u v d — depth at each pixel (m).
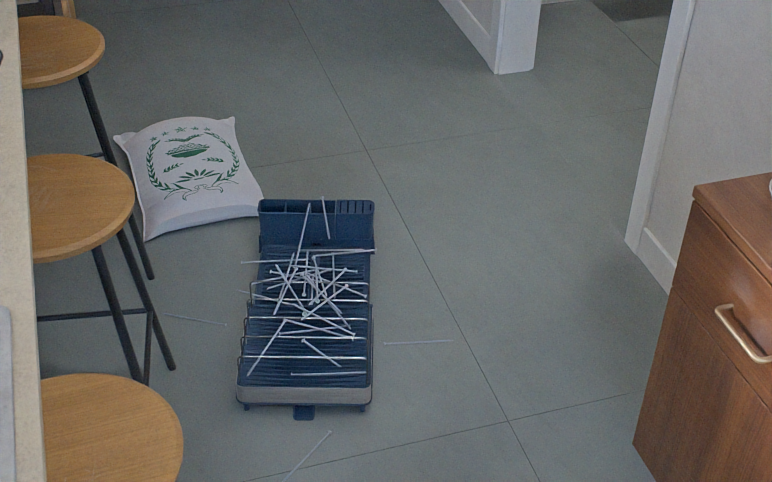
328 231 2.697
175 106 3.516
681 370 1.939
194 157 3.115
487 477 2.306
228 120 3.443
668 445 2.038
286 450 2.351
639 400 2.502
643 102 3.620
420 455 2.350
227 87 3.625
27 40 2.500
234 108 3.516
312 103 3.555
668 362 1.982
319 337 2.394
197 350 2.596
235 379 2.521
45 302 2.722
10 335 1.295
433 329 2.680
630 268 2.897
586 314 2.741
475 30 3.867
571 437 2.404
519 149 3.362
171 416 1.567
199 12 4.079
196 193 2.973
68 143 3.319
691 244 1.829
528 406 2.477
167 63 3.749
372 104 3.561
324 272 2.752
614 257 2.934
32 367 1.266
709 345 1.828
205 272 2.835
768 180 1.806
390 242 2.961
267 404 2.409
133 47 3.837
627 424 2.440
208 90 3.606
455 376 2.549
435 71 3.755
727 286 1.741
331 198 3.122
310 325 2.555
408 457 2.345
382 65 3.780
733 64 2.365
